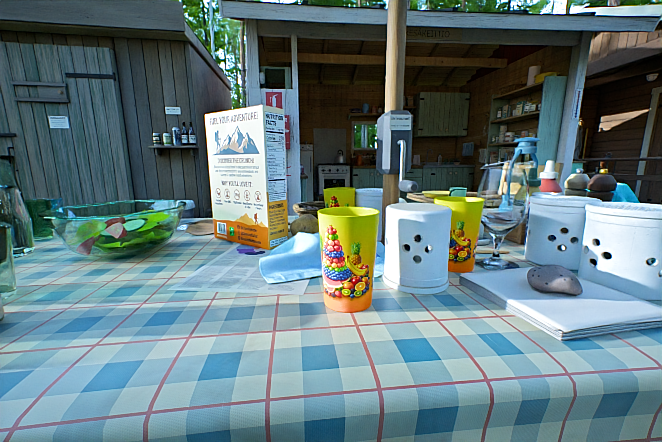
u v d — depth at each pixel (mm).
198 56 3151
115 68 2808
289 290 454
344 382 265
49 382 267
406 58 3951
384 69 4842
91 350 311
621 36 4190
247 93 9902
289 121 2843
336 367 280
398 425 263
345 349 305
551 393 273
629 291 420
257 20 2736
